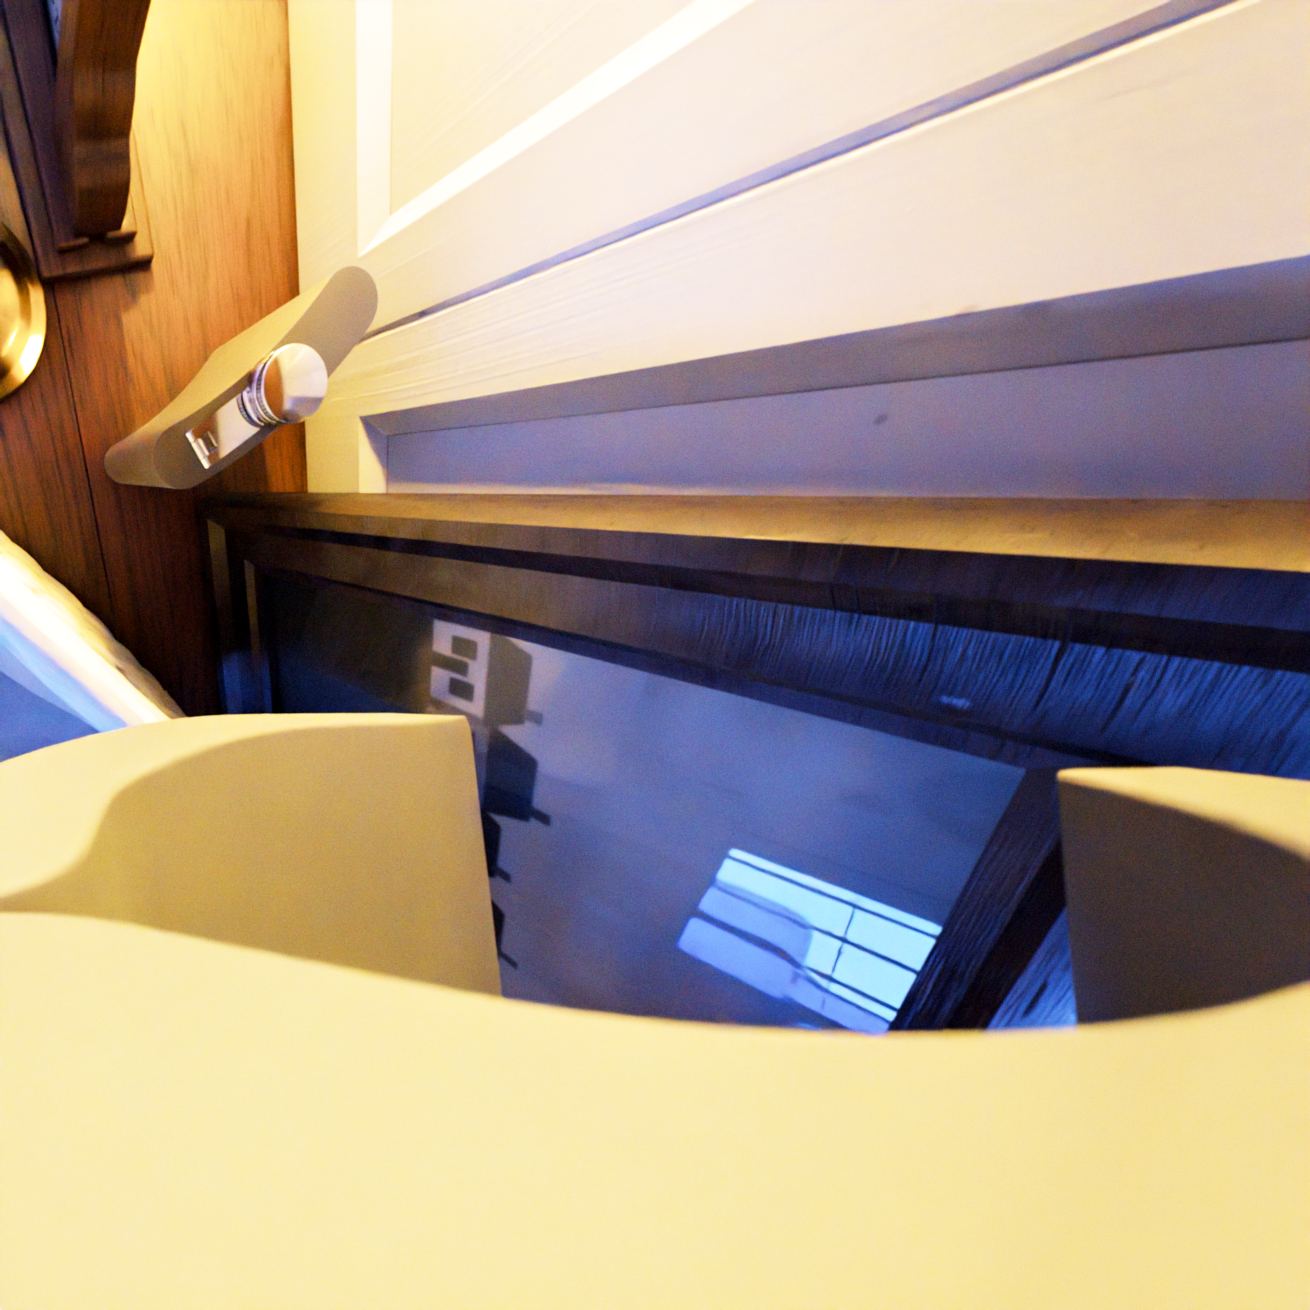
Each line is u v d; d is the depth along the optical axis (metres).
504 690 0.159
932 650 0.080
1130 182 0.069
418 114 0.180
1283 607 0.055
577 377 0.142
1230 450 0.071
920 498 0.085
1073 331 0.077
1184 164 0.066
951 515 0.075
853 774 0.098
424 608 0.171
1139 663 0.065
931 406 0.093
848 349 0.097
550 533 0.118
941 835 0.090
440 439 0.202
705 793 0.120
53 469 0.259
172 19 0.214
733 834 0.117
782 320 0.103
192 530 0.285
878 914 0.100
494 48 0.151
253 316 0.258
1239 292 0.066
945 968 0.090
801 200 0.097
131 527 0.277
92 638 0.232
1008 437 0.086
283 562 0.231
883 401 0.098
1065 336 0.078
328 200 0.222
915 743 0.090
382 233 0.202
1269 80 0.061
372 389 0.222
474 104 0.160
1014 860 0.080
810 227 0.097
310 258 0.243
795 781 0.105
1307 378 0.066
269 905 0.050
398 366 0.204
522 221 0.147
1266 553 0.055
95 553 0.277
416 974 0.060
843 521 0.083
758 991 0.120
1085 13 0.070
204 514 0.271
